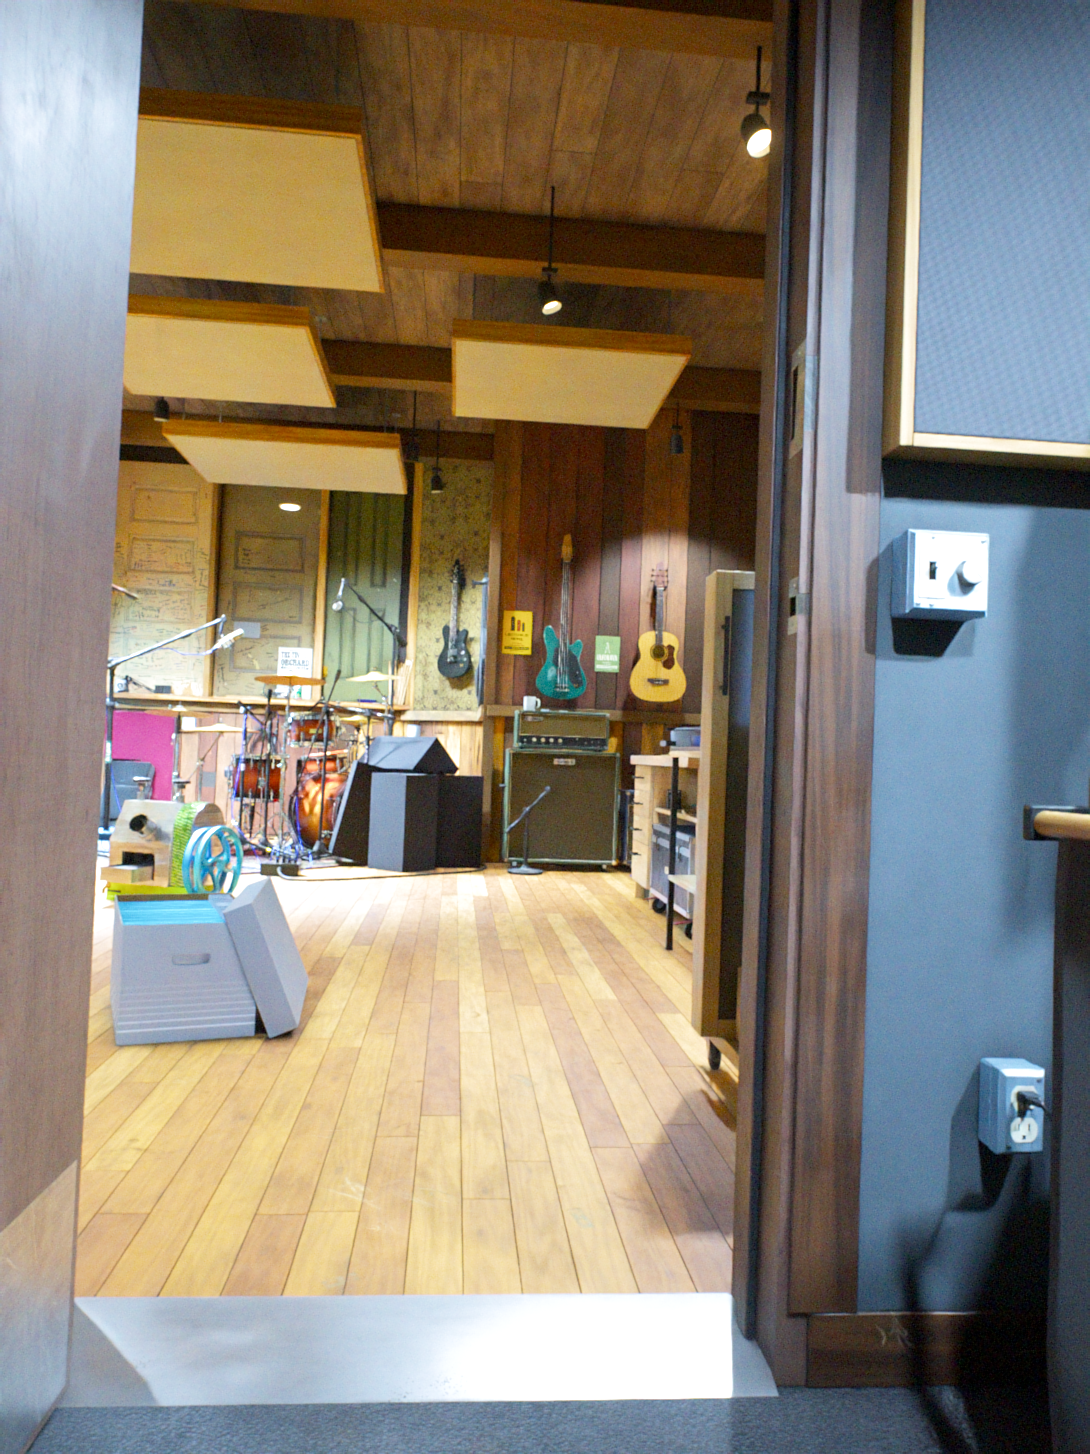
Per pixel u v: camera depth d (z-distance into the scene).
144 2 3.601
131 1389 1.208
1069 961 0.886
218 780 8.841
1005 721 1.326
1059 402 1.286
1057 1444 0.880
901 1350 1.284
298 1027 2.819
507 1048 2.696
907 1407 1.243
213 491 8.833
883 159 1.325
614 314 5.978
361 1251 1.575
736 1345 1.341
